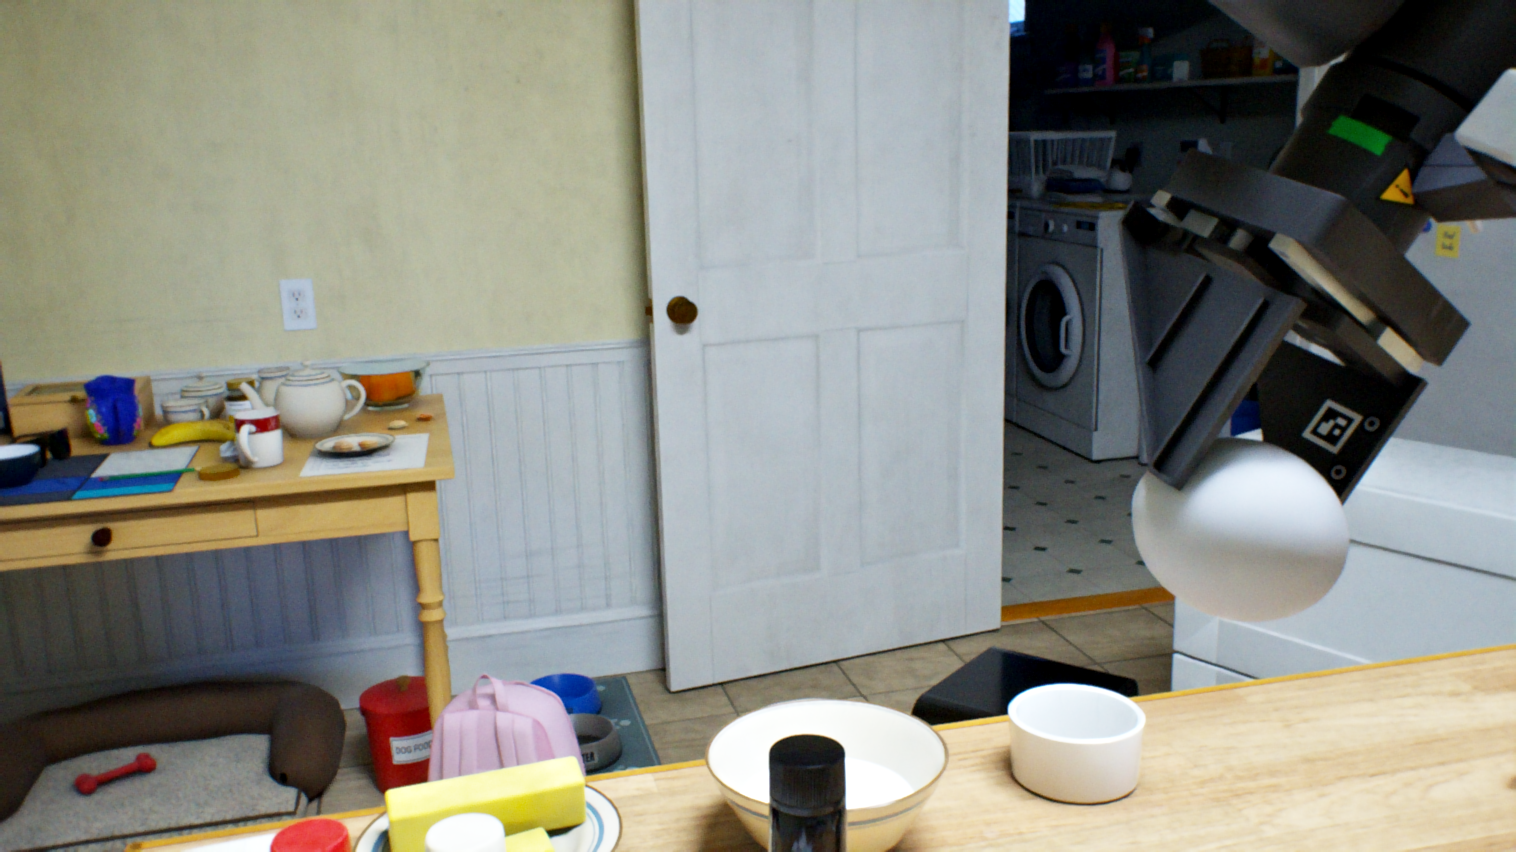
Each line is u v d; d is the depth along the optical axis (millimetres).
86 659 3072
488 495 3222
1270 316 440
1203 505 441
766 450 3219
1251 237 467
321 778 2746
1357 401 496
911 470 3387
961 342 3373
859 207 3191
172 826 2598
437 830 673
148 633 3093
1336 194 430
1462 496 2066
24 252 2864
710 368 3127
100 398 2639
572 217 3134
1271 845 829
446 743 2363
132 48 2832
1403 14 463
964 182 3280
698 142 3007
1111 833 847
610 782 931
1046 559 4161
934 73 3187
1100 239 5056
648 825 873
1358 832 841
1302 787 898
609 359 3219
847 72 3098
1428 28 456
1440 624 2074
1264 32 469
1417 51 456
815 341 3218
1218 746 958
